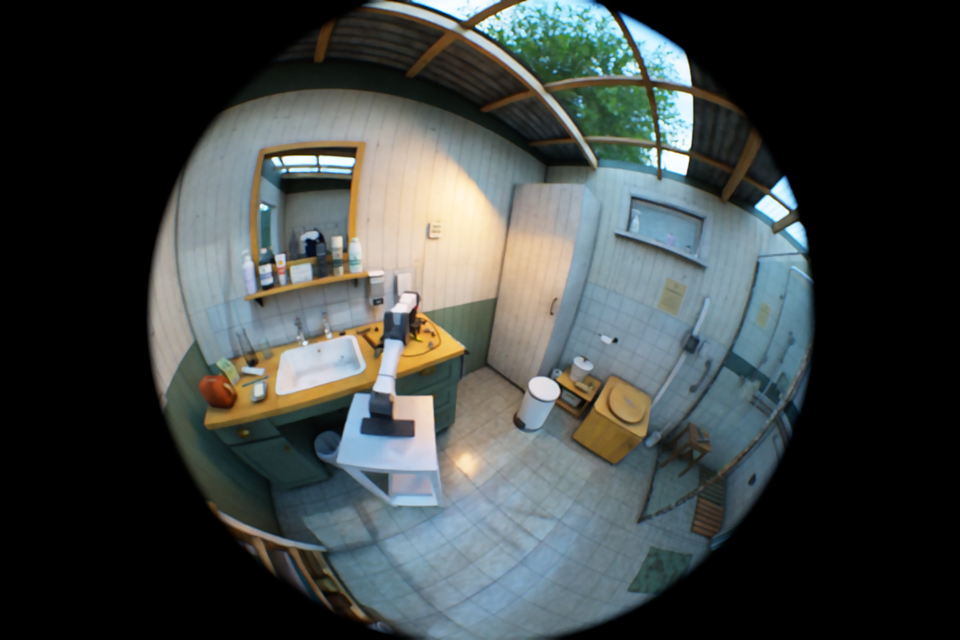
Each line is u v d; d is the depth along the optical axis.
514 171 1.376
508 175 1.358
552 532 0.626
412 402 0.674
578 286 1.562
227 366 0.330
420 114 0.704
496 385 1.956
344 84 0.303
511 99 0.713
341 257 0.783
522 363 1.809
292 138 0.335
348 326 1.023
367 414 0.571
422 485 0.760
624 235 1.232
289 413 0.468
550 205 1.262
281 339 0.715
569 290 1.436
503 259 1.740
